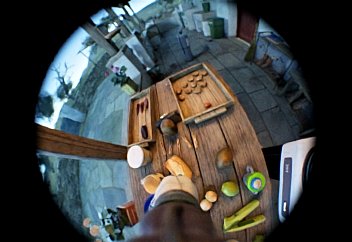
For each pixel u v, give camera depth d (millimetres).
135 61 1033
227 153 283
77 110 3205
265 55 809
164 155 442
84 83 3725
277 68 787
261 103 943
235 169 308
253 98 1008
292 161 113
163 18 4550
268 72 888
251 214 212
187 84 499
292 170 106
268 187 222
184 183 118
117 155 539
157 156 455
